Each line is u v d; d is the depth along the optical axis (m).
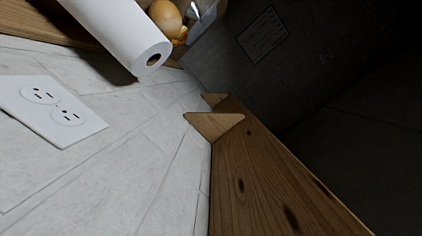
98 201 0.145
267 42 1.603
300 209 0.164
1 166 0.111
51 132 0.146
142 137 0.261
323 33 1.599
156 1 0.420
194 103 0.754
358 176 1.052
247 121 0.462
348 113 1.517
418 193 0.803
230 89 1.768
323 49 1.652
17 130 0.133
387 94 1.381
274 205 0.189
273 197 0.199
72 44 0.264
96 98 0.240
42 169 0.128
